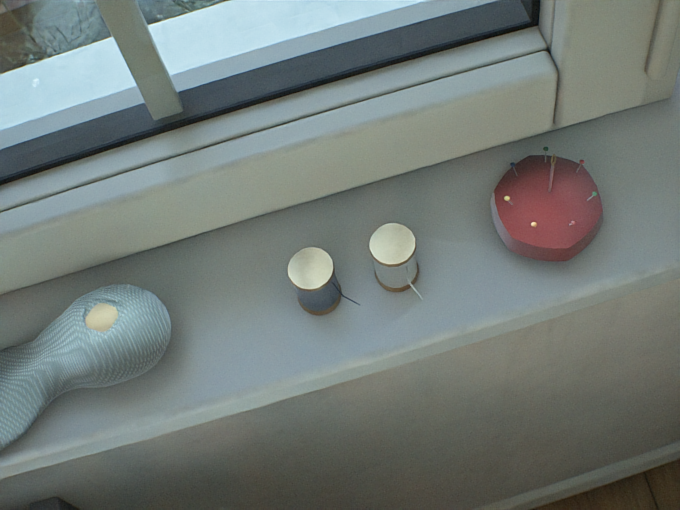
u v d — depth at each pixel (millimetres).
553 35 539
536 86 552
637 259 598
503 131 585
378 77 558
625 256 600
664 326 893
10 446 591
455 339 599
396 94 551
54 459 601
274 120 553
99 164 554
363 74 560
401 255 574
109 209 545
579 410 1068
